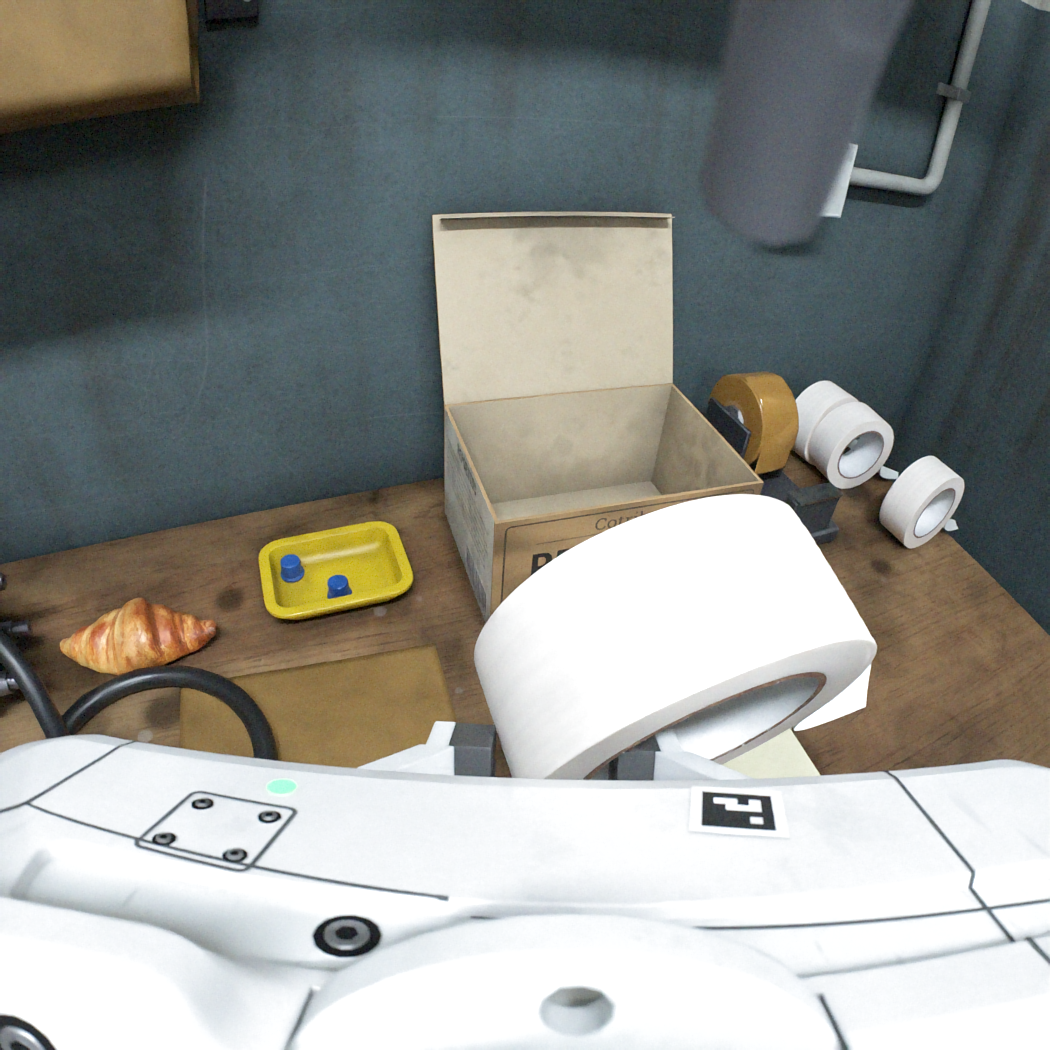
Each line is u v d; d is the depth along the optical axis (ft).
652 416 2.179
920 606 2.002
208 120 1.348
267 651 1.681
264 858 0.272
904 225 2.360
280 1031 0.171
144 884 0.248
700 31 1.626
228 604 1.785
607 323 1.993
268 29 1.266
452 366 1.885
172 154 1.362
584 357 2.005
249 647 1.684
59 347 1.522
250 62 1.301
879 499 2.425
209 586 1.827
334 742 1.505
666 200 1.959
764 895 0.259
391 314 1.876
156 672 1.525
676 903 0.257
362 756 1.486
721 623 0.415
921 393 3.008
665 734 0.513
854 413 2.297
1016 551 2.652
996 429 2.646
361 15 1.326
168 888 0.249
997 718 1.672
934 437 2.989
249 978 0.182
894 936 0.232
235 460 1.964
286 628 1.745
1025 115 2.088
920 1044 0.165
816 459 2.407
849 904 0.258
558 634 0.449
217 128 1.370
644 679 0.407
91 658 1.510
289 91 1.383
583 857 0.292
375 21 1.347
